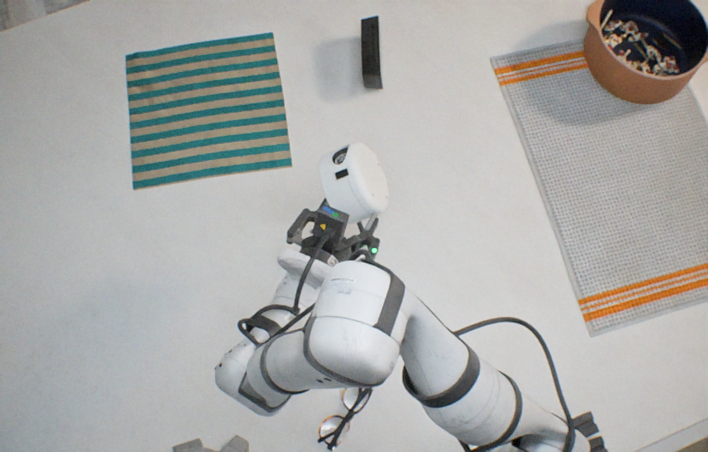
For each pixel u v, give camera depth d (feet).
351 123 5.016
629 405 4.376
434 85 5.105
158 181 4.893
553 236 4.736
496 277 4.652
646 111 5.014
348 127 5.007
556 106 5.031
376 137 4.979
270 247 4.737
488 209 4.801
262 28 5.277
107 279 4.681
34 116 5.077
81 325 4.585
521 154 4.926
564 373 4.448
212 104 5.076
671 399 4.381
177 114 5.055
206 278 4.676
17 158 4.973
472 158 4.921
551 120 4.996
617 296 4.589
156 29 5.292
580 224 4.749
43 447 4.339
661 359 4.463
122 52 5.234
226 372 3.185
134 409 4.412
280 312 3.390
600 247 4.696
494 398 2.698
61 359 4.515
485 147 4.946
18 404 4.424
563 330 4.535
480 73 5.133
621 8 5.185
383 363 2.281
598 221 4.754
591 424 4.238
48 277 4.690
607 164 4.885
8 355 4.525
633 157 4.901
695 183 4.834
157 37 5.269
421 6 5.322
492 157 4.921
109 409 4.413
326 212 3.467
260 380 2.930
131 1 5.381
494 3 5.326
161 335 4.560
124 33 5.287
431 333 2.545
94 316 4.603
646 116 5.002
